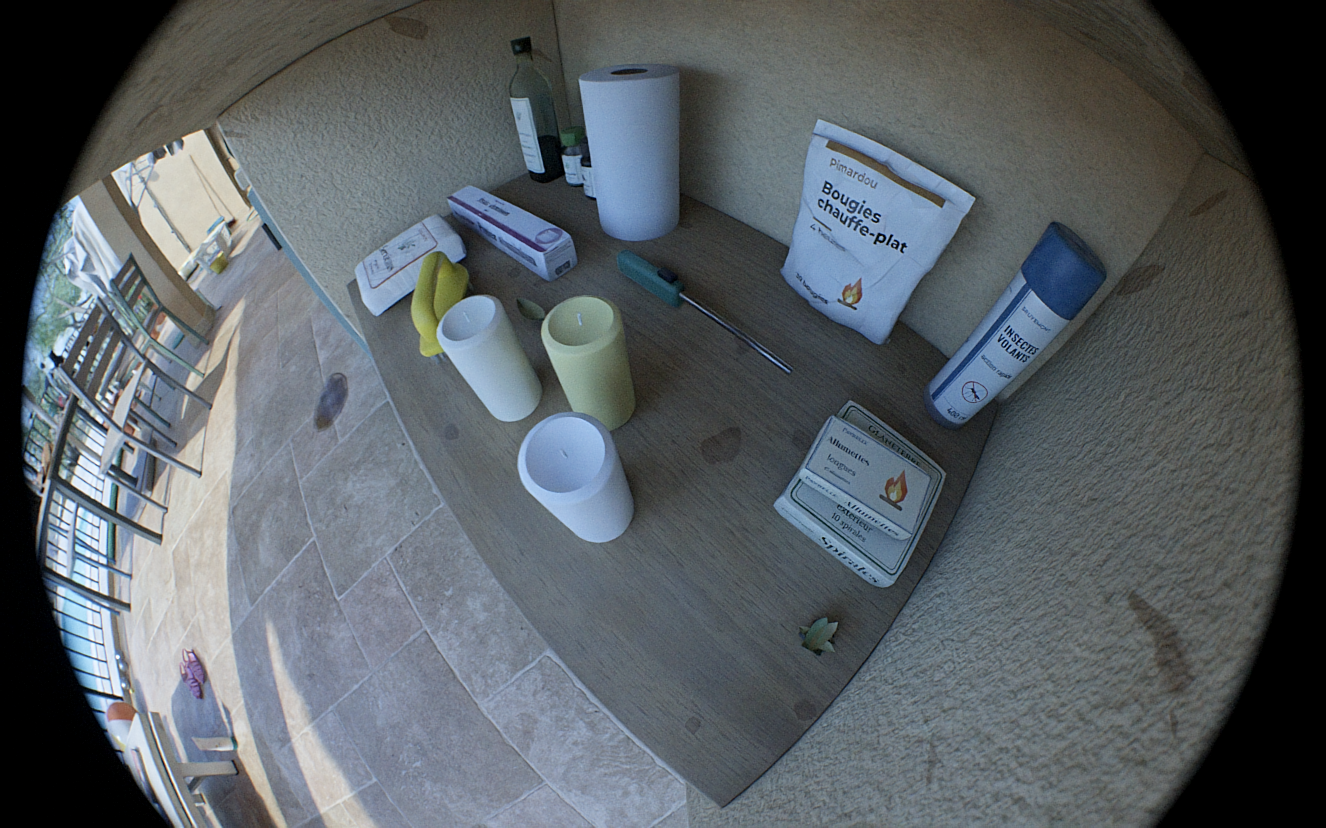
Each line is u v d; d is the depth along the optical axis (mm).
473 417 369
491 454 349
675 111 359
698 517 318
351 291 494
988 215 256
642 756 544
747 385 380
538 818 460
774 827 139
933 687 153
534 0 365
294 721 473
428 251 448
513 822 449
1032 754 58
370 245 501
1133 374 121
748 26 281
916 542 267
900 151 286
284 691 510
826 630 257
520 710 584
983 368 273
